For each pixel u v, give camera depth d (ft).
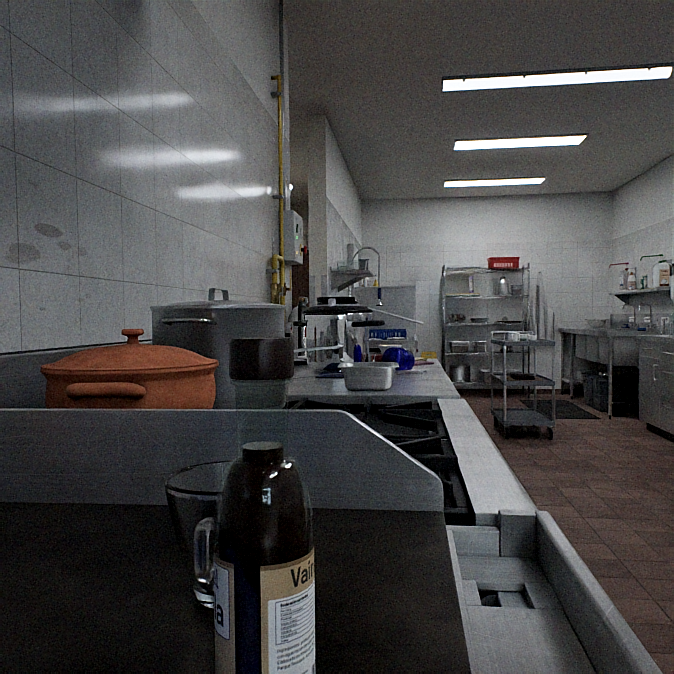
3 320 3.481
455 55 13.215
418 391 5.376
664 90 15.526
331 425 2.132
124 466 2.221
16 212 3.604
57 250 4.014
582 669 1.418
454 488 2.558
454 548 1.922
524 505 2.237
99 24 4.597
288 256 10.740
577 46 12.883
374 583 1.538
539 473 14.519
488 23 11.801
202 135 6.842
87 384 2.608
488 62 13.607
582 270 28.486
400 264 29.395
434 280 29.246
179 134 6.158
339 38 12.339
